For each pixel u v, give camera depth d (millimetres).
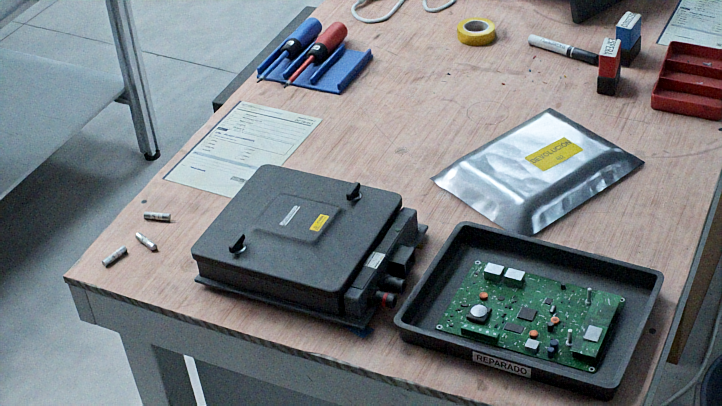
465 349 1226
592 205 1433
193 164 1569
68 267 2684
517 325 1266
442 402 1220
